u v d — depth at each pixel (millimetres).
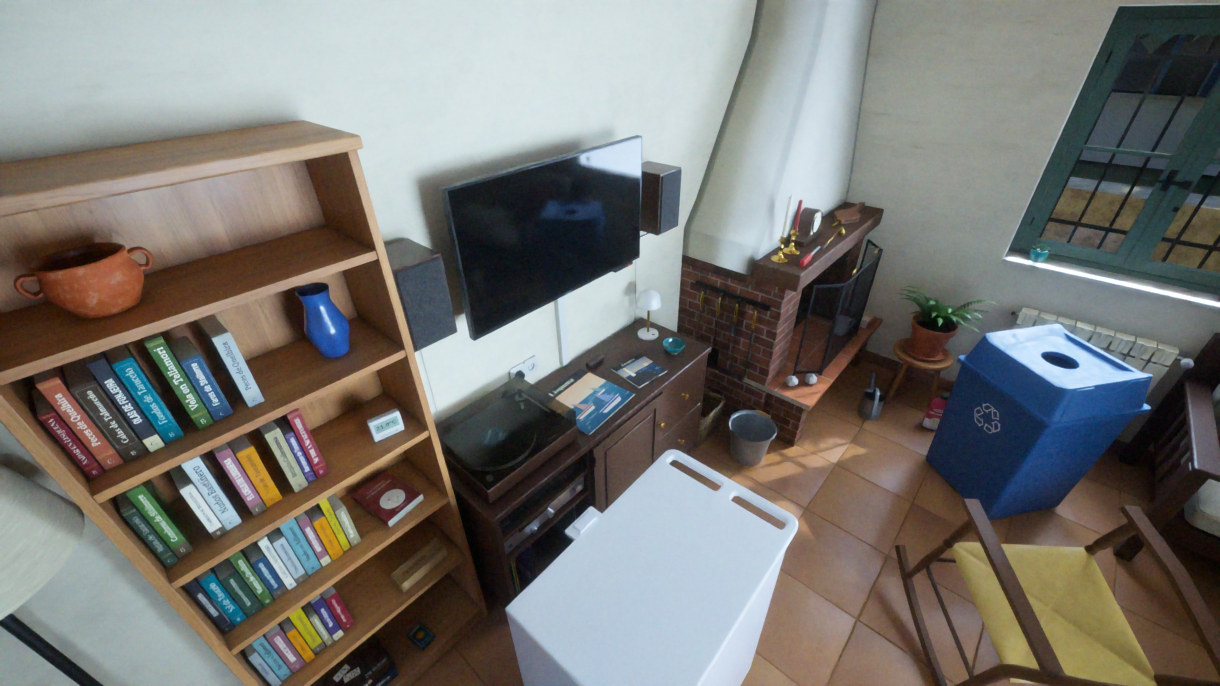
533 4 1604
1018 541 2405
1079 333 2653
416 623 2023
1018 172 2637
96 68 965
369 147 1388
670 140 2394
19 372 825
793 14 2423
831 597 2194
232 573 1285
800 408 2792
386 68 1348
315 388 1225
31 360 835
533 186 1645
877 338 3524
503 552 1793
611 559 1411
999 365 2301
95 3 935
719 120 2649
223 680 1644
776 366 2859
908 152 2929
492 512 1689
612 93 2002
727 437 3023
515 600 1317
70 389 924
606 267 2090
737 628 1282
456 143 1578
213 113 1116
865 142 3057
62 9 909
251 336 1319
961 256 2972
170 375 1029
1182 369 2533
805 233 2661
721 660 1266
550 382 2276
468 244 1536
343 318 1312
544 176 1664
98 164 886
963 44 2569
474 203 1500
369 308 1415
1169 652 1985
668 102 2282
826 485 2707
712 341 2979
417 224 1577
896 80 2822
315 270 1115
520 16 1585
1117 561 2312
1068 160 2579
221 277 1091
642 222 2247
